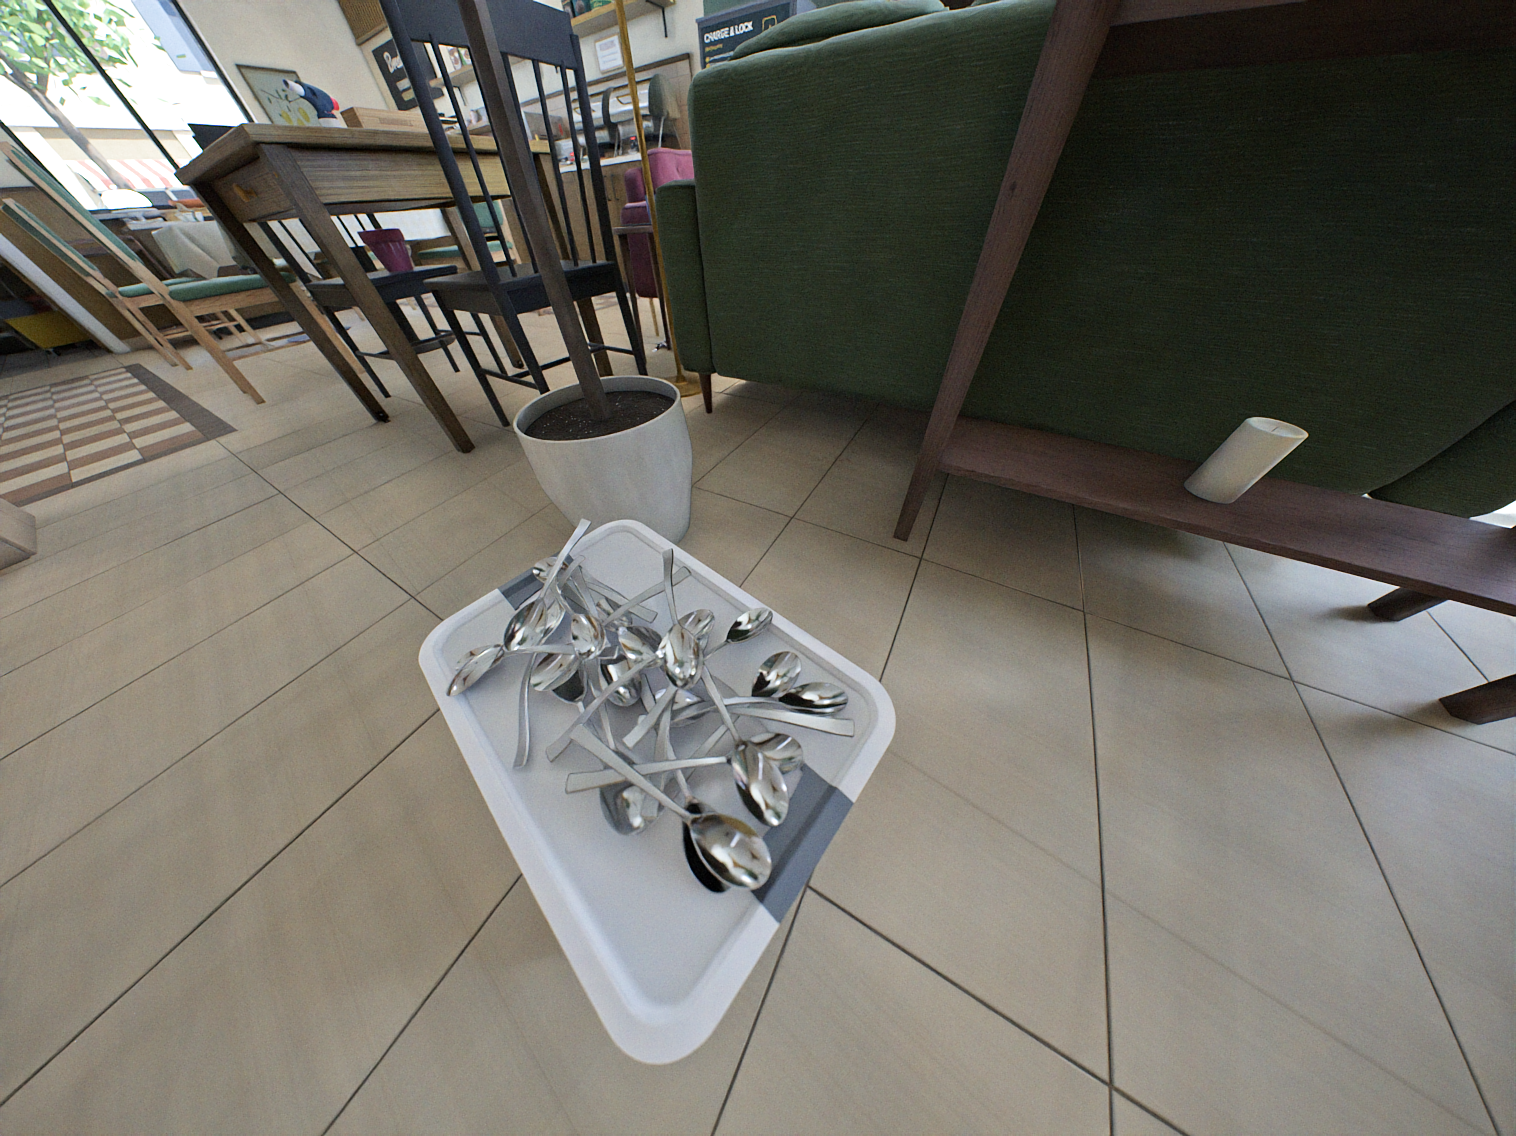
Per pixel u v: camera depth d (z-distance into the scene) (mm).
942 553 760
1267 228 466
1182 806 428
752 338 969
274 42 3130
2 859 422
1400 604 575
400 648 643
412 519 927
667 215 863
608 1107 295
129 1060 310
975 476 626
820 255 763
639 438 568
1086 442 679
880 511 866
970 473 627
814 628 642
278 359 2372
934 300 718
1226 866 385
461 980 351
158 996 340
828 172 667
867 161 630
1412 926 338
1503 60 322
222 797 474
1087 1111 280
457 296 945
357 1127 286
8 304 2990
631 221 1688
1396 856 377
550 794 270
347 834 443
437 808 463
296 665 624
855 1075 303
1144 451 715
